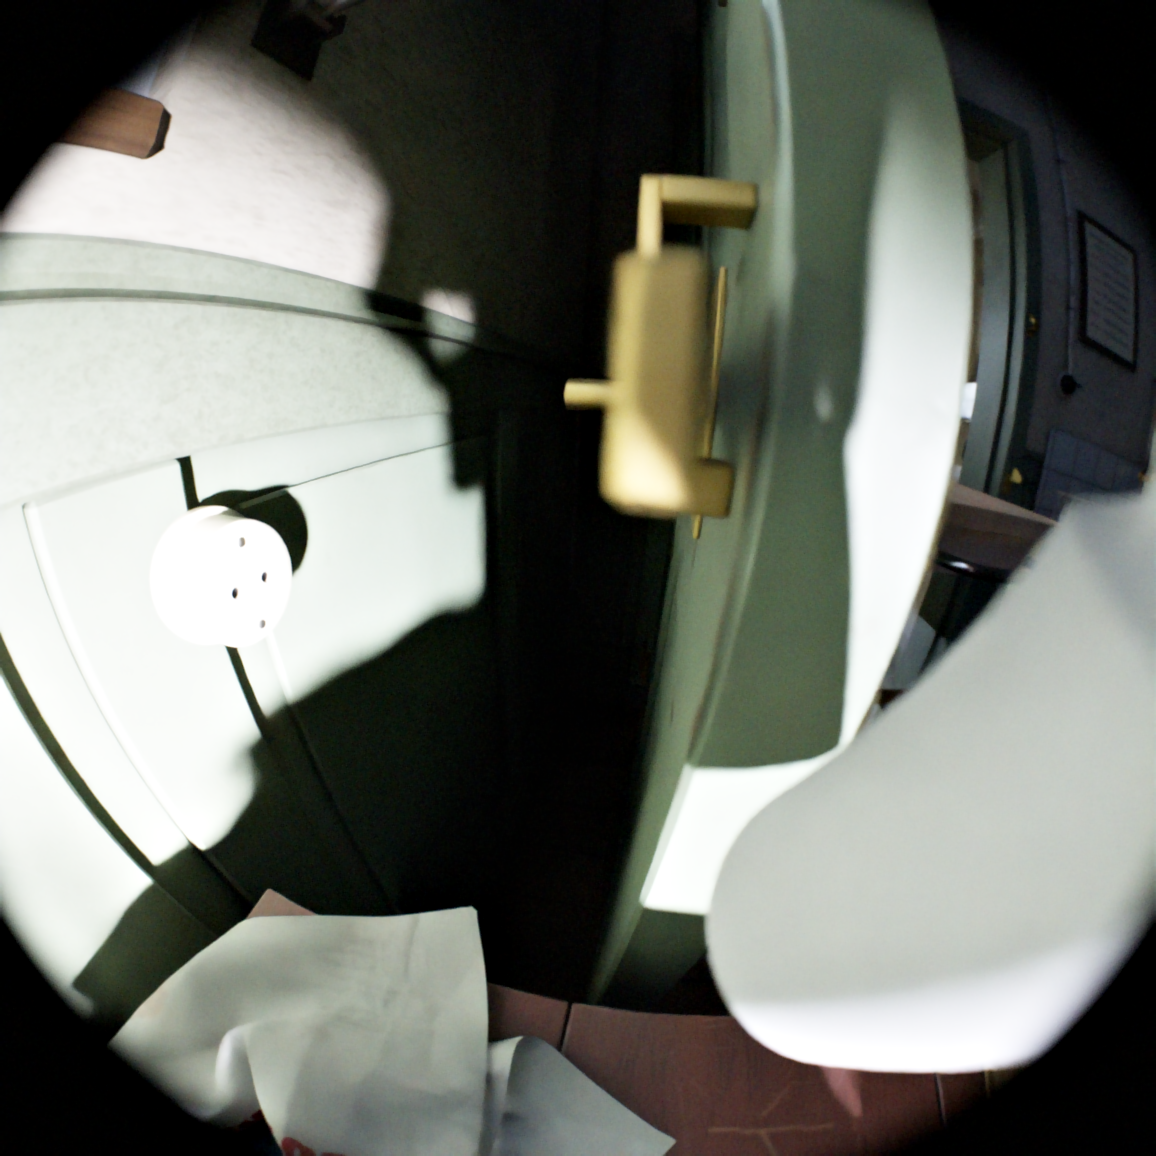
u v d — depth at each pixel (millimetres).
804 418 74
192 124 78
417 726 437
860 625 86
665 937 160
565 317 796
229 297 144
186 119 74
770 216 65
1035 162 468
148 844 129
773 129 52
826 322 66
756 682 97
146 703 136
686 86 670
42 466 80
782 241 63
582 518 1210
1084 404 723
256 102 100
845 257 60
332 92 138
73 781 95
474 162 322
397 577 377
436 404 391
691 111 687
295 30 85
